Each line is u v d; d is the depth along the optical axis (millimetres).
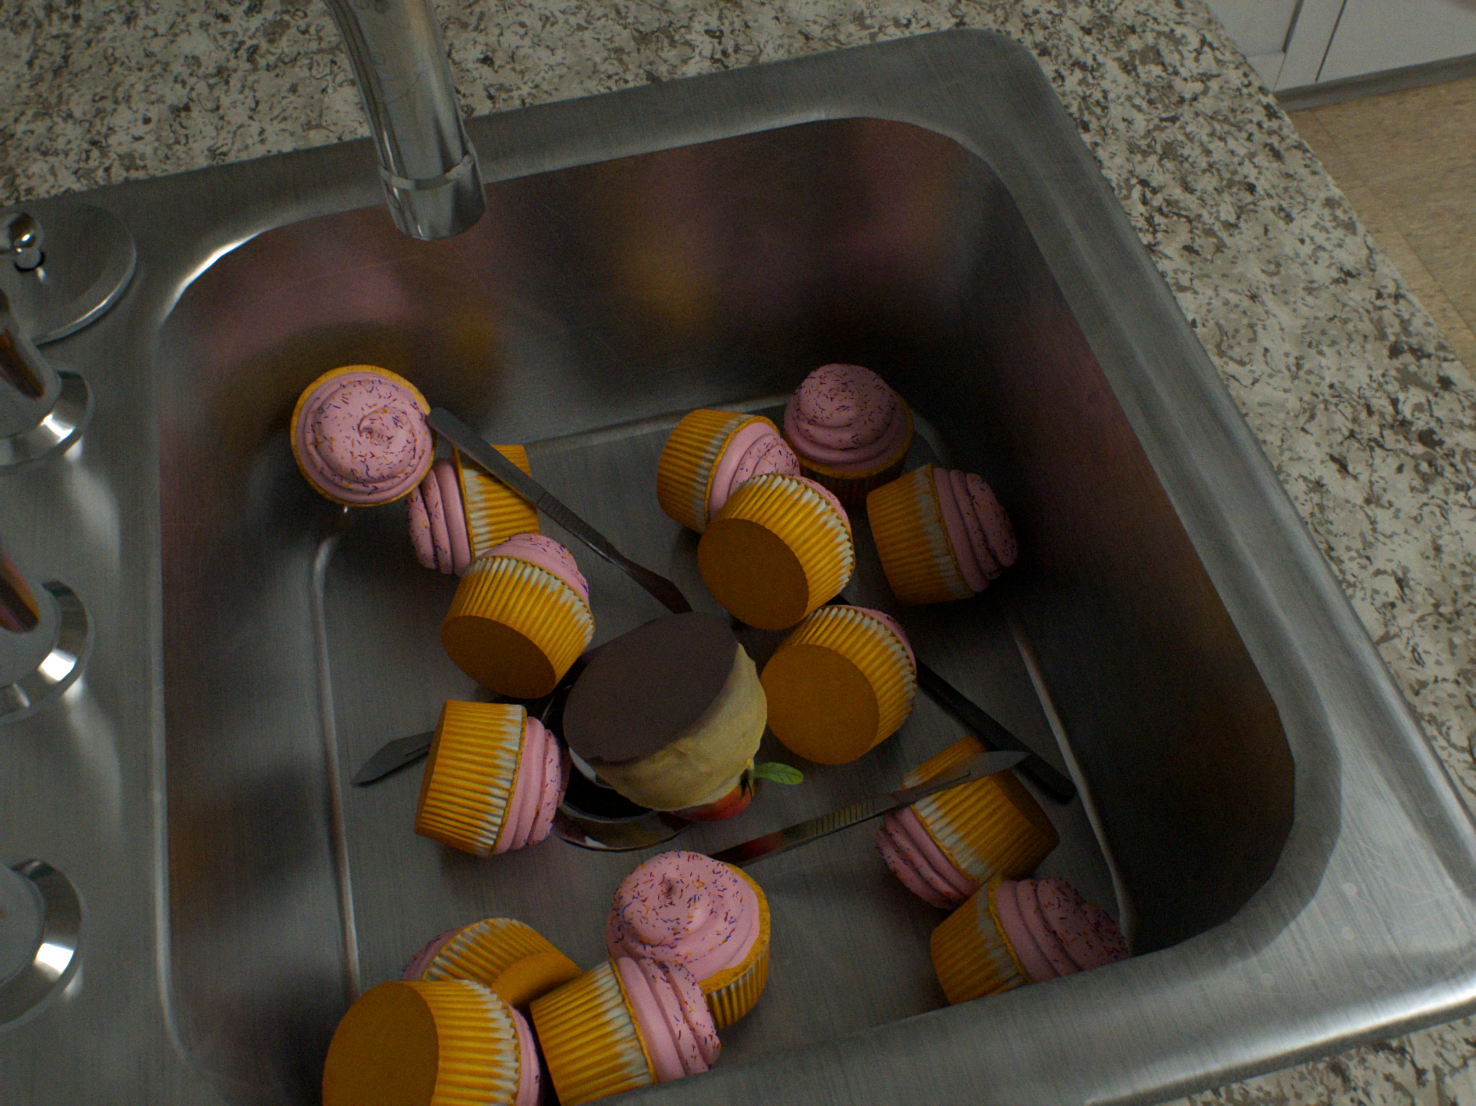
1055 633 600
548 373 665
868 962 553
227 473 580
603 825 587
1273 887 399
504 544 605
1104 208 548
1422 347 510
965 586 604
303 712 598
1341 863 400
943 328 654
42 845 416
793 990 548
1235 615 450
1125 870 567
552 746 560
